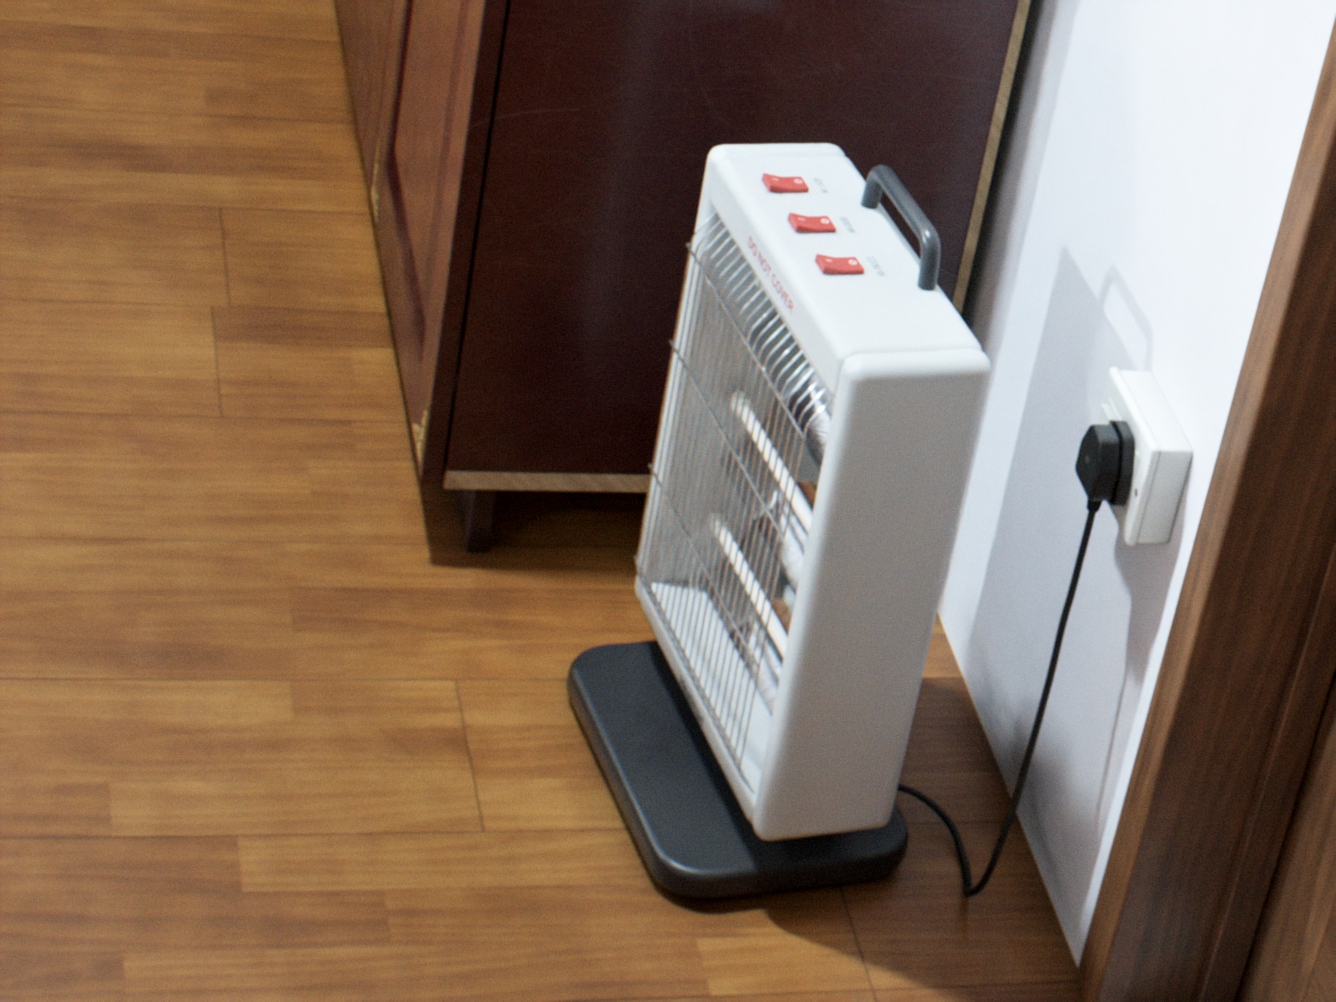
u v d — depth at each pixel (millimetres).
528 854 2448
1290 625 2295
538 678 2641
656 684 2616
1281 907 2391
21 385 2827
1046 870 2560
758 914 2451
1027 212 2674
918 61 2640
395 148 2945
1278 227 2165
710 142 2617
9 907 2262
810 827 2424
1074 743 2512
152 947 2263
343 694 2562
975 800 2636
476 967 2326
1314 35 2139
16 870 2296
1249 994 2440
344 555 2724
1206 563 2258
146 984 2230
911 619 2360
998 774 2673
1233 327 2247
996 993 2436
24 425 2775
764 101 2614
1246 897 2405
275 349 2975
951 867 2554
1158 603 2357
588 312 2662
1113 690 2436
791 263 2329
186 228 3123
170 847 2358
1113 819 2424
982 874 2555
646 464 2758
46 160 3173
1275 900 2402
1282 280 2155
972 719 2731
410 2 2920
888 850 2504
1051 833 2553
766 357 2509
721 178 2435
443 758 2523
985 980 2446
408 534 2772
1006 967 2465
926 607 2360
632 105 2577
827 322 2268
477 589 2727
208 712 2502
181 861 2348
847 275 2330
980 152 2703
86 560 2632
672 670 2637
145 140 3253
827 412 2438
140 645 2554
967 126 2686
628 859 2471
